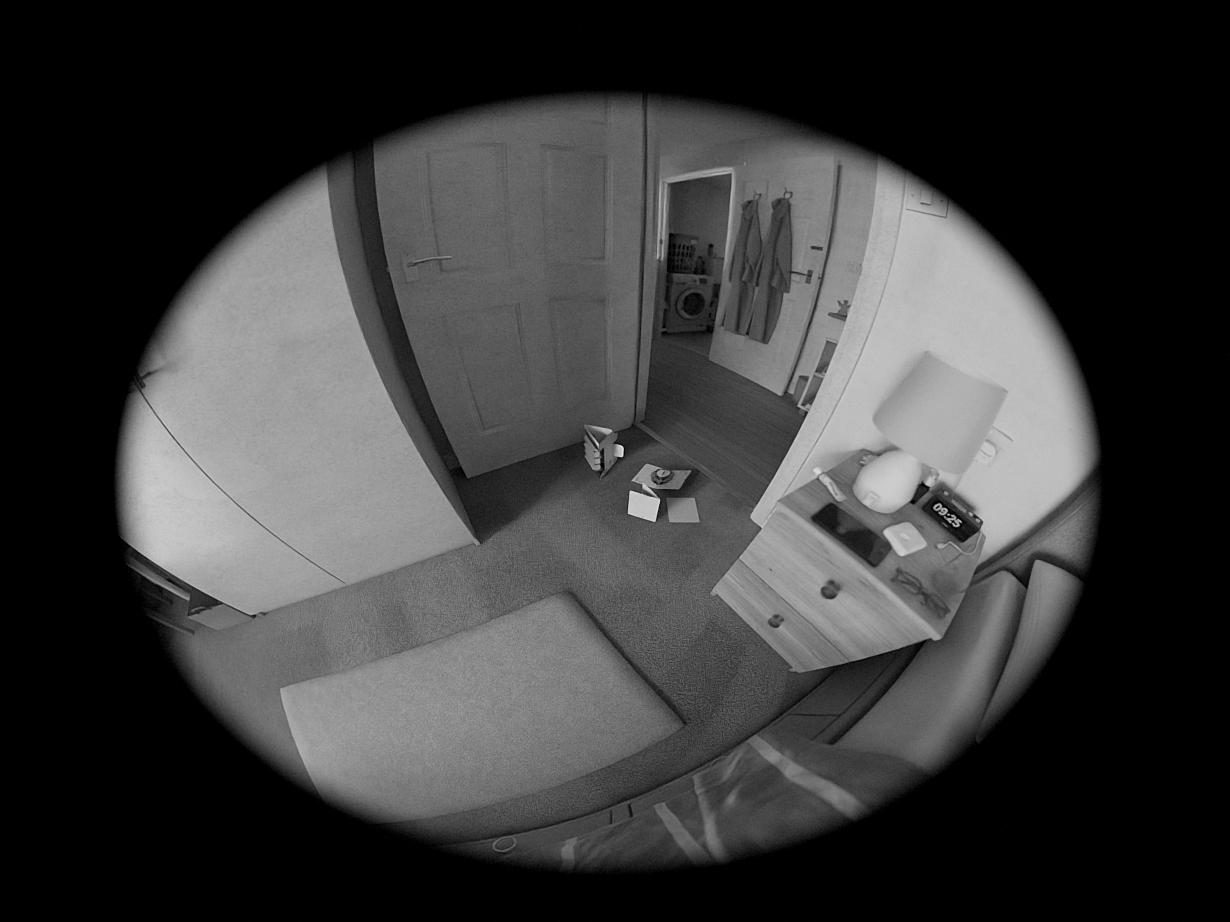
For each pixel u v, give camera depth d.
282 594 0.689
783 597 0.593
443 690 0.637
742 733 0.553
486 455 1.286
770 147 0.814
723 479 1.323
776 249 1.303
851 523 0.453
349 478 0.609
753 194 1.185
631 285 1.015
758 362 2.054
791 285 1.463
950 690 0.199
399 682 0.635
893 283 0.385
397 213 0.461
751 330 1.778
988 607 0.287
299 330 0.344
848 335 0.540
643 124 0.443
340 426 0.519
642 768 0.492
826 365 1.576
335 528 0.672
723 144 0.986
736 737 0.545
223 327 0.243
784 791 0.175
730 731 0.562
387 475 0.664
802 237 1.171
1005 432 0.331
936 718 0.171
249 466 0.435
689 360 2.518
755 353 2.051
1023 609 0.214
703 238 2.754
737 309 1.835
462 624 0.817
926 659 0.325
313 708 0.494
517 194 0.566
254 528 0.518
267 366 0.348
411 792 0.358
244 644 0.592
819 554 0.471
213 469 0.377
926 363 0.297
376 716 0.533
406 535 0.827
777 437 1.592
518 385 1.129
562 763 0.498
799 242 1.212
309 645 0.671
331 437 0.522
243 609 0.613
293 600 0.731
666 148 1.207
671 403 1.860
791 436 1.605
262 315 0.281
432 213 0.515
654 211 0.806
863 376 0.574
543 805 0.392
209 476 0.376
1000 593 0.287
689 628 0.821
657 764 0.500
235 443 0.387
